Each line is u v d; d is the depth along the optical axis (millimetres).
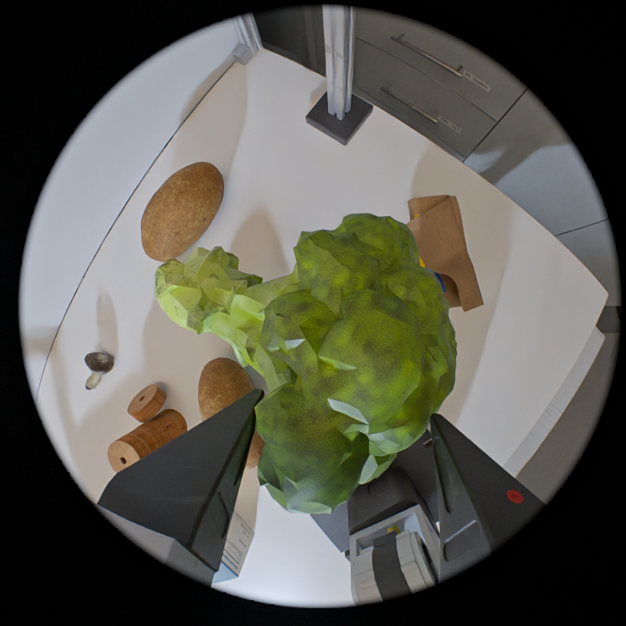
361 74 721
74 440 330
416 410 93
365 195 302
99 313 324
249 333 138
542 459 1113
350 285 90
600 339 287
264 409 86
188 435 75
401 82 663
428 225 281
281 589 313
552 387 290
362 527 239
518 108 501
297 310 86
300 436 80
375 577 163
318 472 80
